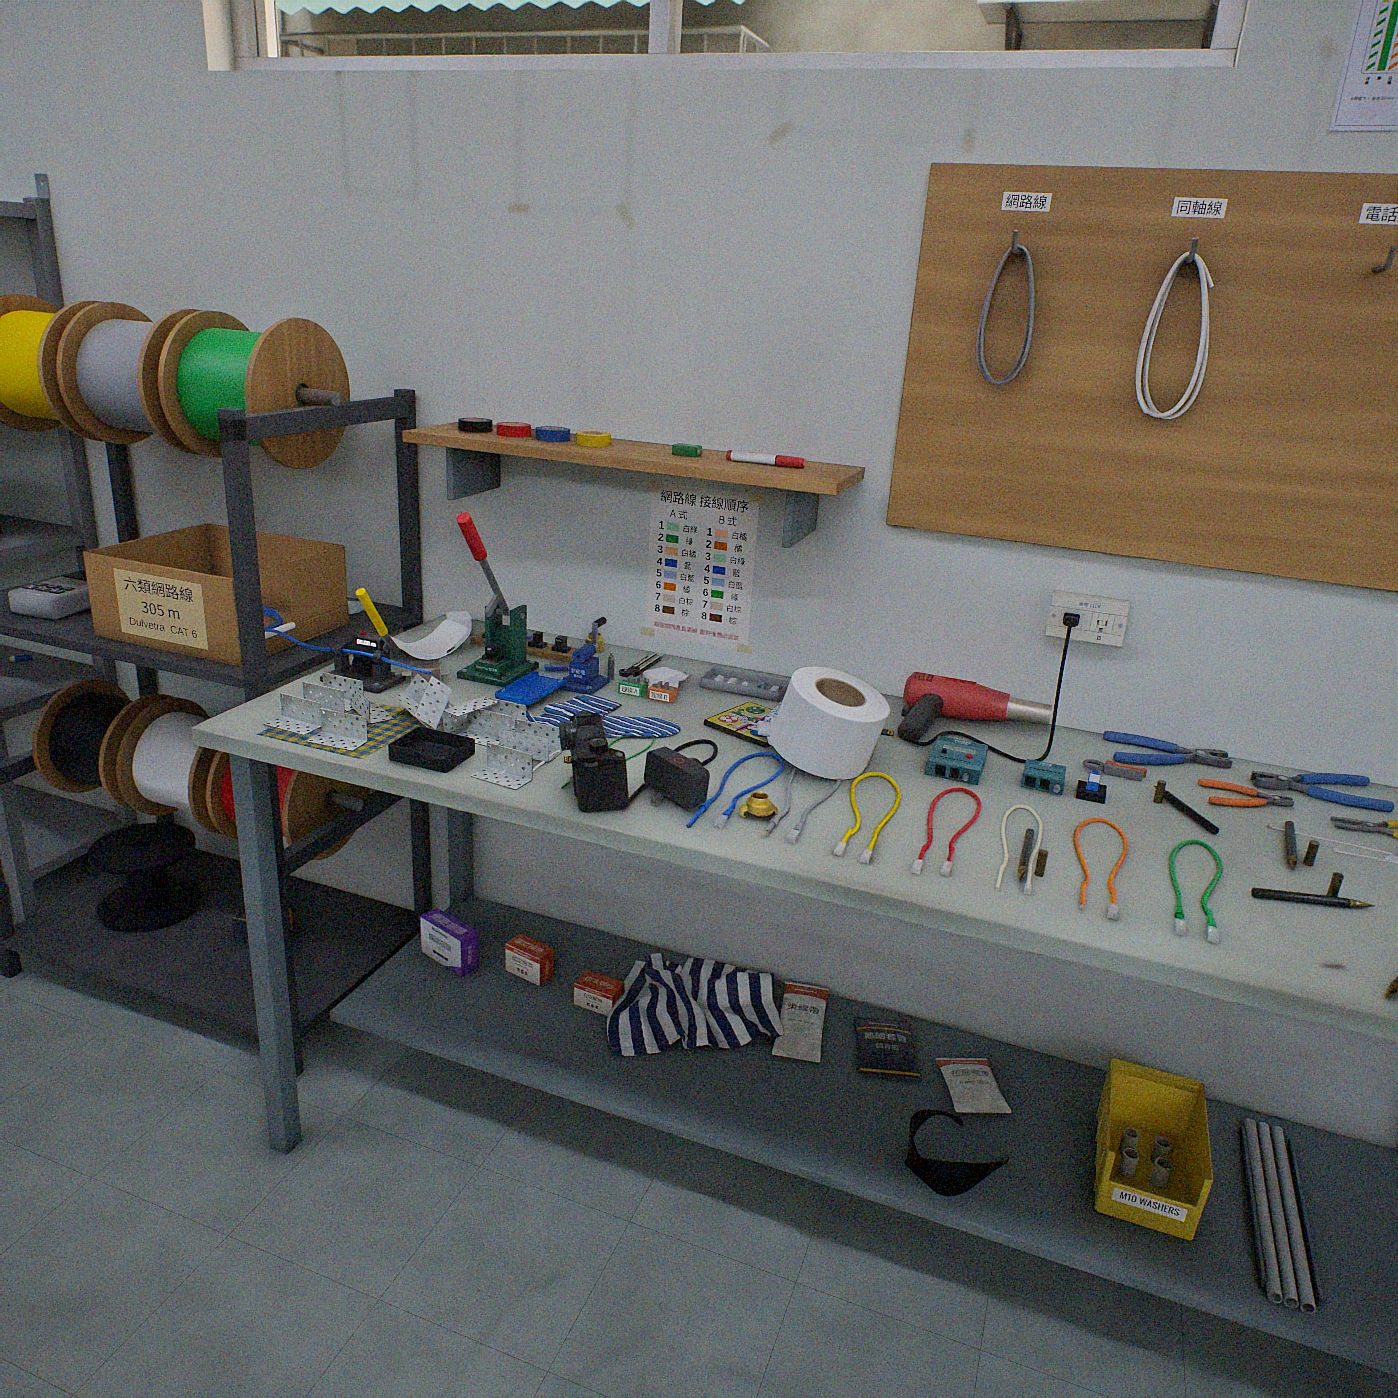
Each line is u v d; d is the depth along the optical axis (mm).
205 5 2021
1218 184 1519
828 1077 1947
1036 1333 1712
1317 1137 1877
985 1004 2092
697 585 2028
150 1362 1582
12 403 2070
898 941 2117
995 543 1808
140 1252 1753
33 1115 2014
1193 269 1562
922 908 1291
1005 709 1810
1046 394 1686
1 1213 1808
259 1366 1586
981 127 1621
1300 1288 1565
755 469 1749
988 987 2078
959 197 1642
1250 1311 1541
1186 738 1797
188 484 2396
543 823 1456
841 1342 1677
